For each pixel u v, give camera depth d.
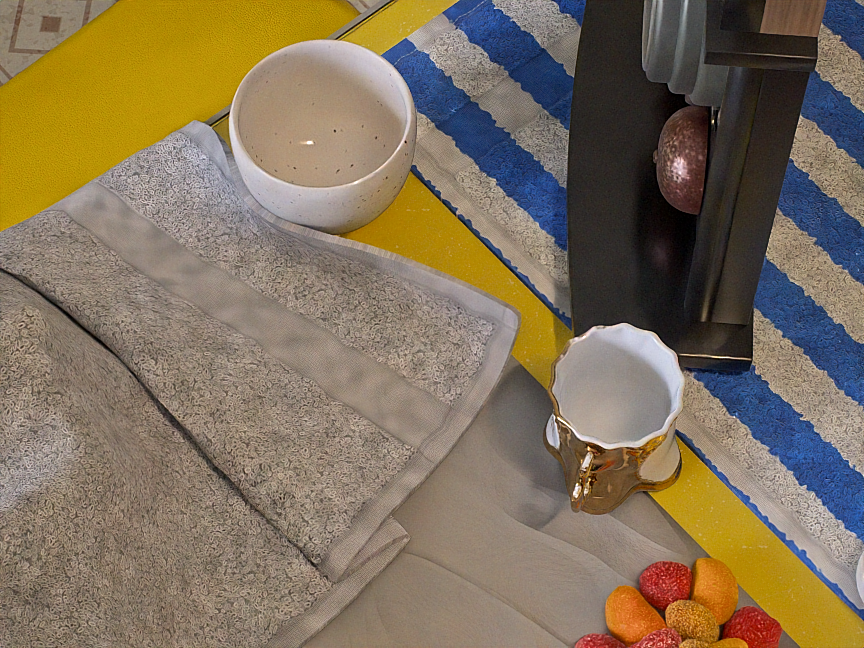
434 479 1.045
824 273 1.092
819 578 1.019
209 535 1.022
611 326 0.993
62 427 0.959
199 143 1.121
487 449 1.052
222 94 1.520
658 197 1.087
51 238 1.086
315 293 1.088
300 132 1.119
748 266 1.005
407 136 1.053
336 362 1.070
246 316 1.081
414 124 1.060
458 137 1.131
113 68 1.531
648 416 1.039
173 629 0.981
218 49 1.538
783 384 1.063
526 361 1.074
